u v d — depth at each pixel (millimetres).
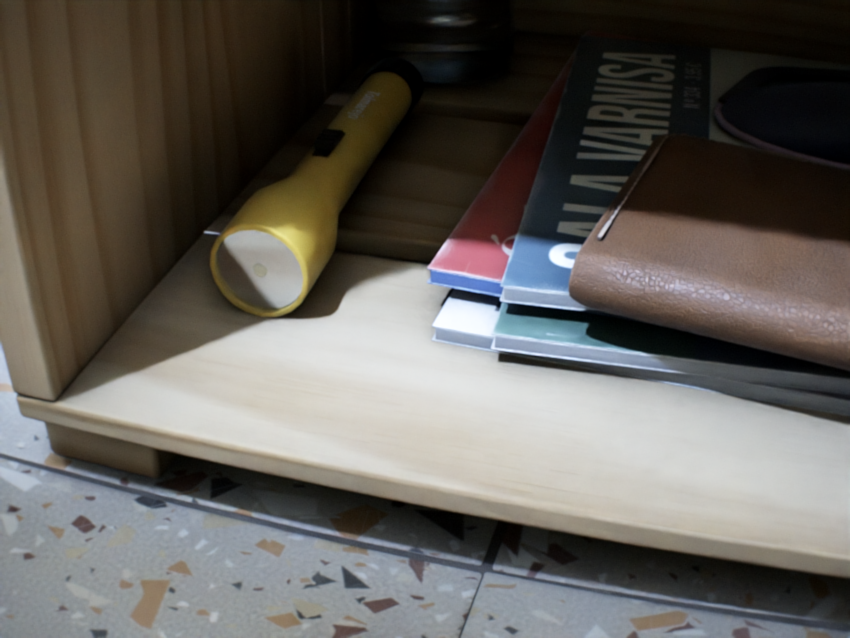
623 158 399
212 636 289
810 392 312
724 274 302
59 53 293
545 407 317
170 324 353
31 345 309
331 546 317
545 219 363
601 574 307
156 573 307
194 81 372
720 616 292
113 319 345
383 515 327
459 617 295
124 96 330
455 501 293
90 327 333
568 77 461
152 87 346
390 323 352
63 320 317
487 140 458
